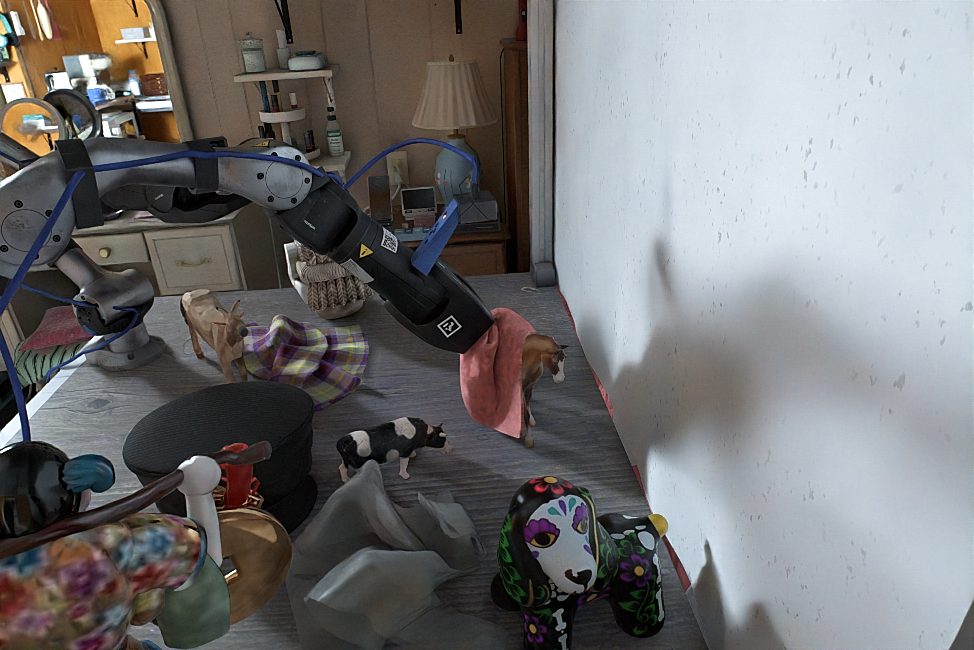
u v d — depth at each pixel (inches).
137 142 22.07
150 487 16.29
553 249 50.02
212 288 75.10
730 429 19.33
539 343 29.47
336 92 82.50
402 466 29.72
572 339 41.67
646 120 25.08
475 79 75.90
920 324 11.03
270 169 24.42
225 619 18.18
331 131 81.53
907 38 10.70
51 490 14.22
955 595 10.62
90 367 41.02
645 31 24.26
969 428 10.13
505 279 51.00
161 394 37.73
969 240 9.82
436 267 29.32
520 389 30.47
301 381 36.44
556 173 46.03
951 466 10.58
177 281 74.26
